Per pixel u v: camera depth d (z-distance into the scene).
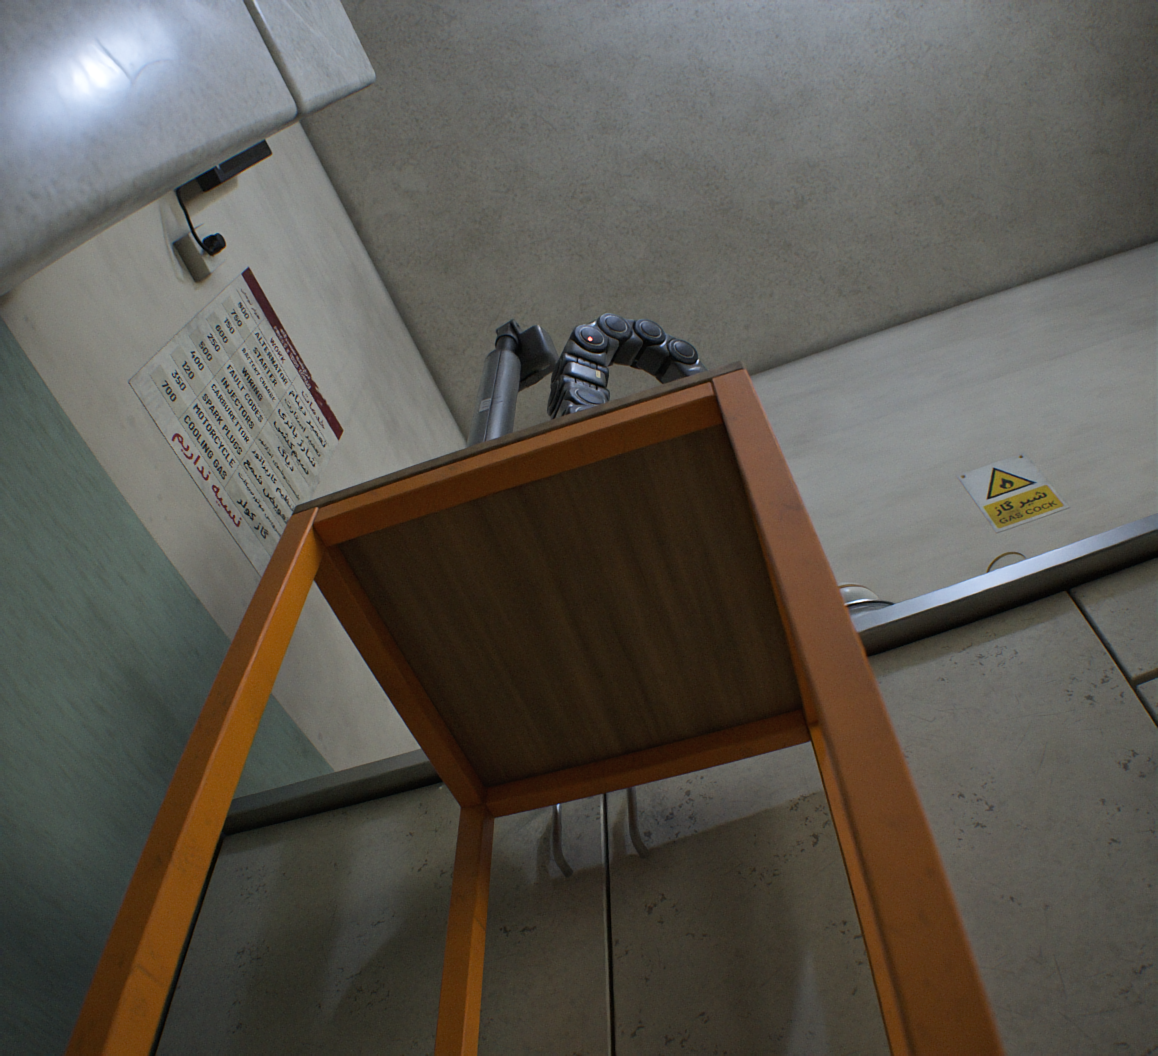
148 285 1.375
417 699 0.788
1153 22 2.054
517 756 0.863
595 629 0.773
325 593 0.720
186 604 1.239
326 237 2.226
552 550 0.727
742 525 0.713
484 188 2.402
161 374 1.345
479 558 0.731
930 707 0.843
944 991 0.246
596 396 1.087
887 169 2.350
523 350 1.333
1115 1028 0.534
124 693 1.055
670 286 2.565
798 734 0.812
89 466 1.118
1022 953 0.611
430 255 2.511
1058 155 2.294
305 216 2.129
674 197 2.415
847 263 2.514
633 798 0.863
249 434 1.564
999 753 0.766
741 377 0.625
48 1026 0.760
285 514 1.604
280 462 1.645
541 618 0.766
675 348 1.254
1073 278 2.438
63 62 0.355
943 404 2.186
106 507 1.130
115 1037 0.337
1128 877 0.617
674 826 0.858
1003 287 2.537
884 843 0.297
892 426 2.200
